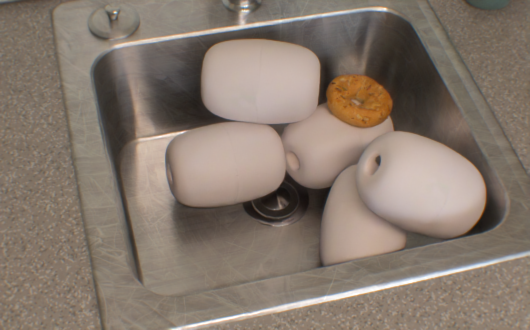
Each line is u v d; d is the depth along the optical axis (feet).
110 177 3.071
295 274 2.850
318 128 3.550
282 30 3.674
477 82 3.472
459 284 2.861
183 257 3.535
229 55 3.438
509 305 2.817
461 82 3.456
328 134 3.541
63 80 3.351
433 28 3.653
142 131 3.892
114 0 3.664
